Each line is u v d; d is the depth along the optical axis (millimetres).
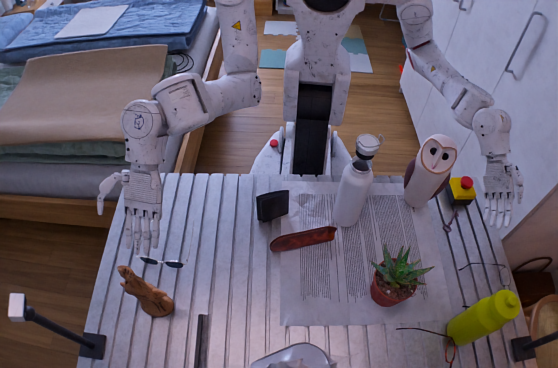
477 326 614
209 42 2015
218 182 1010
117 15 1937
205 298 796
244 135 2123
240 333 747
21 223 1686
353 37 2889
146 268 849
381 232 916
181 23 1867
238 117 2223
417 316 771
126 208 642
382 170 1972
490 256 866
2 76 1553
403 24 876
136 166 606
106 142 1242
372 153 699
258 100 877
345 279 833
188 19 1897
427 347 723
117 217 927
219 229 928
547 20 852
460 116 804
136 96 1399
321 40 874
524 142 1016
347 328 759
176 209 950
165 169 1373
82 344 651
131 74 1500
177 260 855
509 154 1104
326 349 738
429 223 934
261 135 2125
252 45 836
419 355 712
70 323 1376
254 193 1004
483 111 739
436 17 1694
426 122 1893
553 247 1194
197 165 1970
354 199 811
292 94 1037
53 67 1529
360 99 2364
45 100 1400
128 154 590
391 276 735
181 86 575
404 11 773
